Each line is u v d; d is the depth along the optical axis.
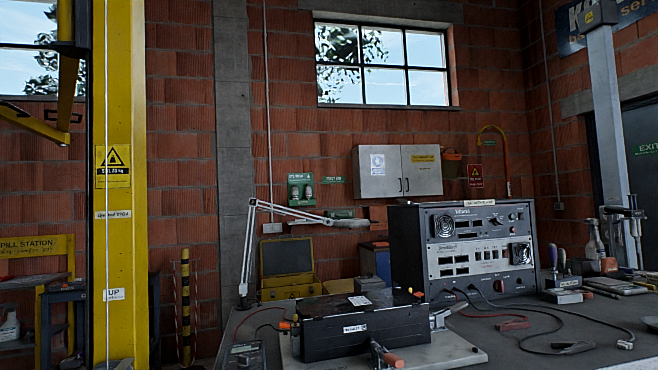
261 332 0.984
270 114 2.865
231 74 2.792
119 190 0.810
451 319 1.011
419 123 3.203
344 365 0.720
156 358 2.444
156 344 2.403
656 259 2.520
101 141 0.809
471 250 1.182
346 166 2.993
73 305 2.378
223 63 2.783
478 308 1.099
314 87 2.978
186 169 2.669
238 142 2.762
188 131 2.699
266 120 2.853
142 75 0.909
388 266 2.552
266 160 2.827
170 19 2.729
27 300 2.350
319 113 2.973
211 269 2.655
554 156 3.182
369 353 0.771
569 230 3.079
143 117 0.905
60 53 0.855
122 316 0.791
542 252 3.388
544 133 3.313
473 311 1.072
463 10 3.425
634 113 2.631
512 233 1.228
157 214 2.593
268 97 2.871
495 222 1.204
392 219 1.377
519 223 1.239
